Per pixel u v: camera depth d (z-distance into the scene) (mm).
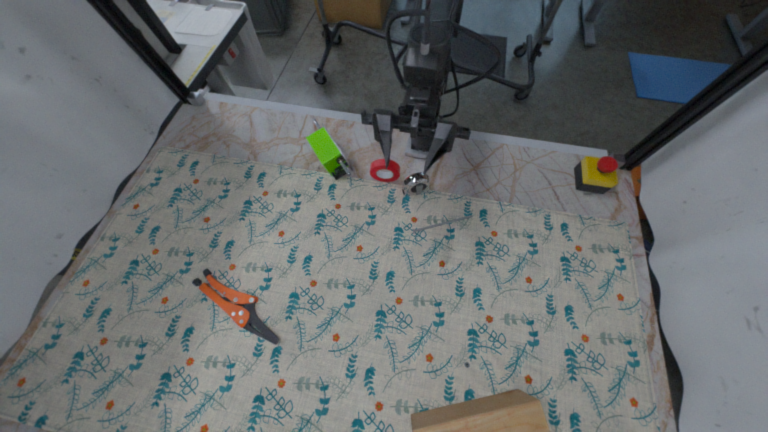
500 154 743
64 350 553
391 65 2189
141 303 590
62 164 595
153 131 768
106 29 632
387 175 698
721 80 493
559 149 752
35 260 575
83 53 601
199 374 534
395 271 614
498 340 555
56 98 558
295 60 2222
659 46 2258
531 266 616
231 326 570
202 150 756
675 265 560
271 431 497
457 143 759
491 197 690
